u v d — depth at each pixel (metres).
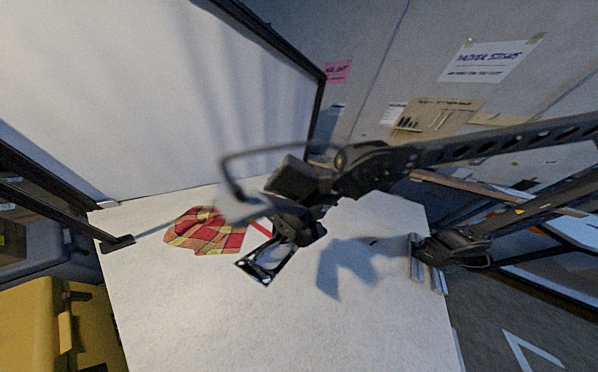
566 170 0.896
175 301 0.285
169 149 0.552
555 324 0.907
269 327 0.271
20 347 0.289
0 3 0.247
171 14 0.375
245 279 0.345
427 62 0.973
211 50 0.471
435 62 0.954
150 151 0.511
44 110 0.331
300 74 0.773
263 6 1.338
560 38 0.701
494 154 0.148
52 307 0.357
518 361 0.708
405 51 1.001
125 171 0.495
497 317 0.892
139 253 0.363
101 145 0.421
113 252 0.356
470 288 1.057
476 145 0.138
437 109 1.057
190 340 0.240
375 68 1.136
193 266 0.354
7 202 0.788
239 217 0.085
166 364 0.214
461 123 1.028
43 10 0.273
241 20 0.467
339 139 1.634
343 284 0.371
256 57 0.575
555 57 0.731
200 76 0.489
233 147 0.746
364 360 0.250
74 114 0.360
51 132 0.355
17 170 0.330
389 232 0.617
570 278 1.060
